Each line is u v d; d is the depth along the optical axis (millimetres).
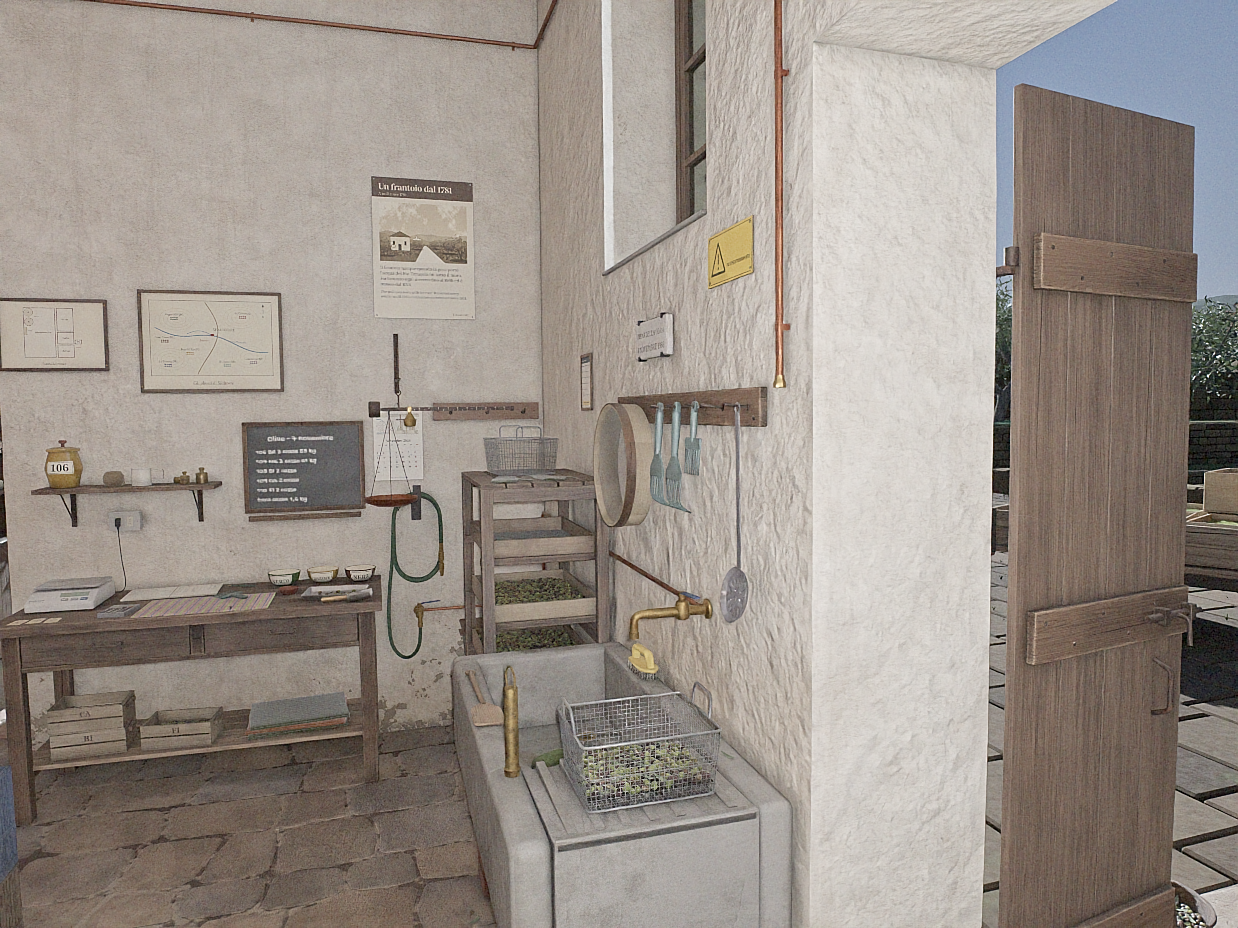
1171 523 1984
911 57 1635
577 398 3531
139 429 3728
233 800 3381
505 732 1823
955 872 1775
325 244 3923
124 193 3658
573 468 3640
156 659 3271
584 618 3038
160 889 2730
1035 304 1740
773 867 1686
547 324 4107
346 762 3746
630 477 2440
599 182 3094
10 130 3513
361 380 4004
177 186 3720
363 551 4051
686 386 2272
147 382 3719
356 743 3964
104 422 3684
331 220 3925
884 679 1692
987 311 1718
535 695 2772
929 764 1736
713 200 2055
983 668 1766
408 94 3996
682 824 1619
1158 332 1925
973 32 1531
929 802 1742
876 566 1672
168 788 3481
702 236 2132
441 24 4023
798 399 1664
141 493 3744
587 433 3376
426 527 4134
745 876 1667
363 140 3948
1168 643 2003
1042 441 1770
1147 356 1912
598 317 3158
